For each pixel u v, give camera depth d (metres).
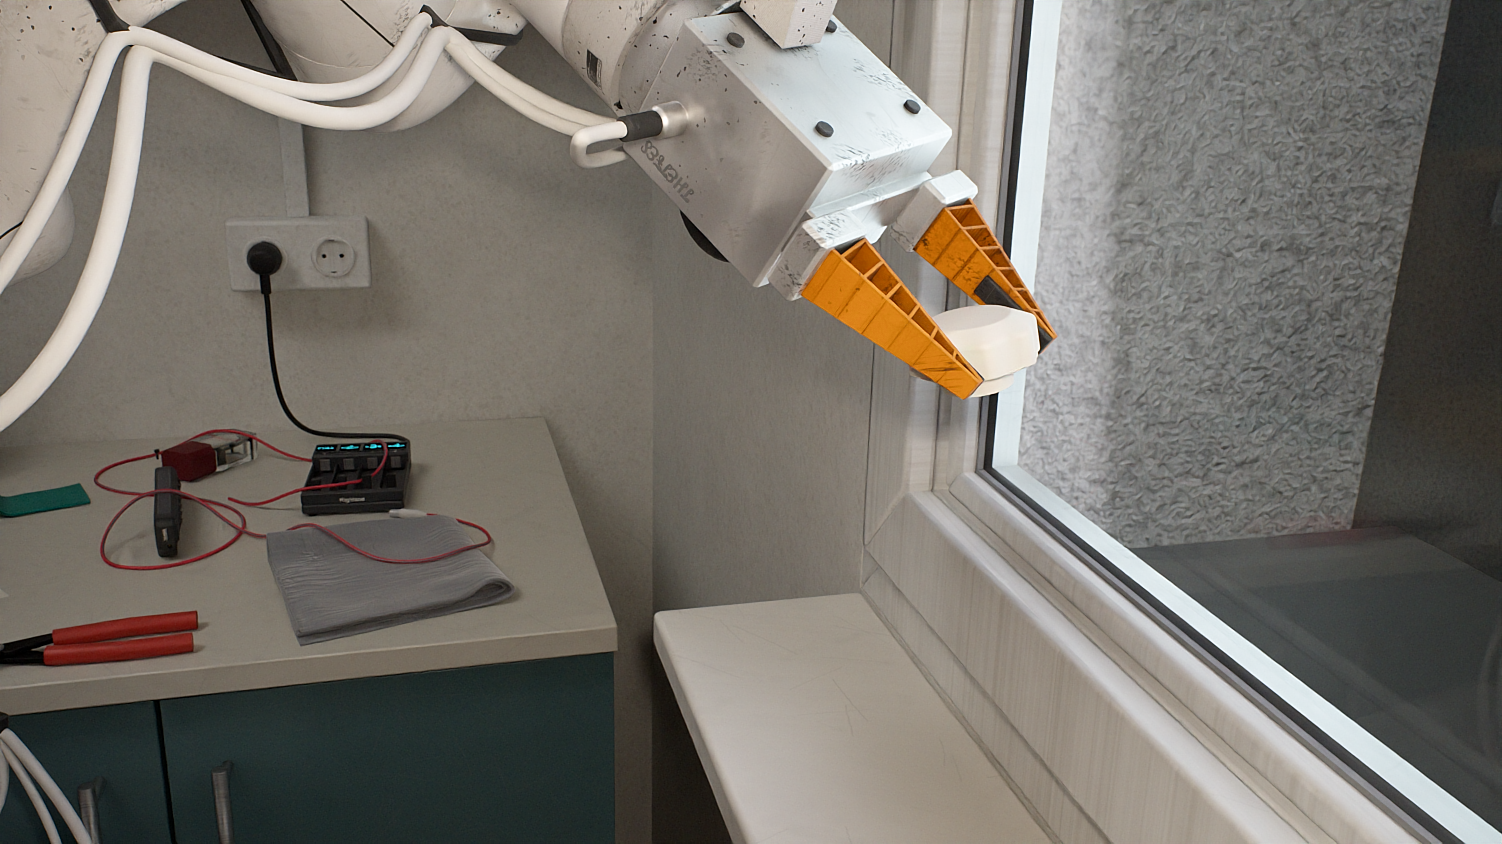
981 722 0.726
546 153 1.554
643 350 1.660
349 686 1.075
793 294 0.414
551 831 1.167
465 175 1.538
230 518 1.313
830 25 0.461
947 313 0.441
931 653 0.792
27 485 1.386
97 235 0.368
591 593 1.168
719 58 0.416
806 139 0.406
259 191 1.486
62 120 0.407
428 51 0.440
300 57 0.464
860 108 0.435
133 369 1.511
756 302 1.147
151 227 1.469
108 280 0.368
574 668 1.123
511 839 1.159
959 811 0.666
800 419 1.035
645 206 1.604
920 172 0.464
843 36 0.464
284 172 1.470
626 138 0.416
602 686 1.135
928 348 0.407
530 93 0.468
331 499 1.317
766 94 0.412
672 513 1.592
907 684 0.788
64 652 1.021
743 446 1.223
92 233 1.456
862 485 0.899
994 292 0.450
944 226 0.457
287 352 1.549
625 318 1.641
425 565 1.195
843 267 0.406
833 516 0.966
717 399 1.318
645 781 1.858
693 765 1.551
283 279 1.480
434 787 1.124
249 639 1.073
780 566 1.119
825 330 0.960
